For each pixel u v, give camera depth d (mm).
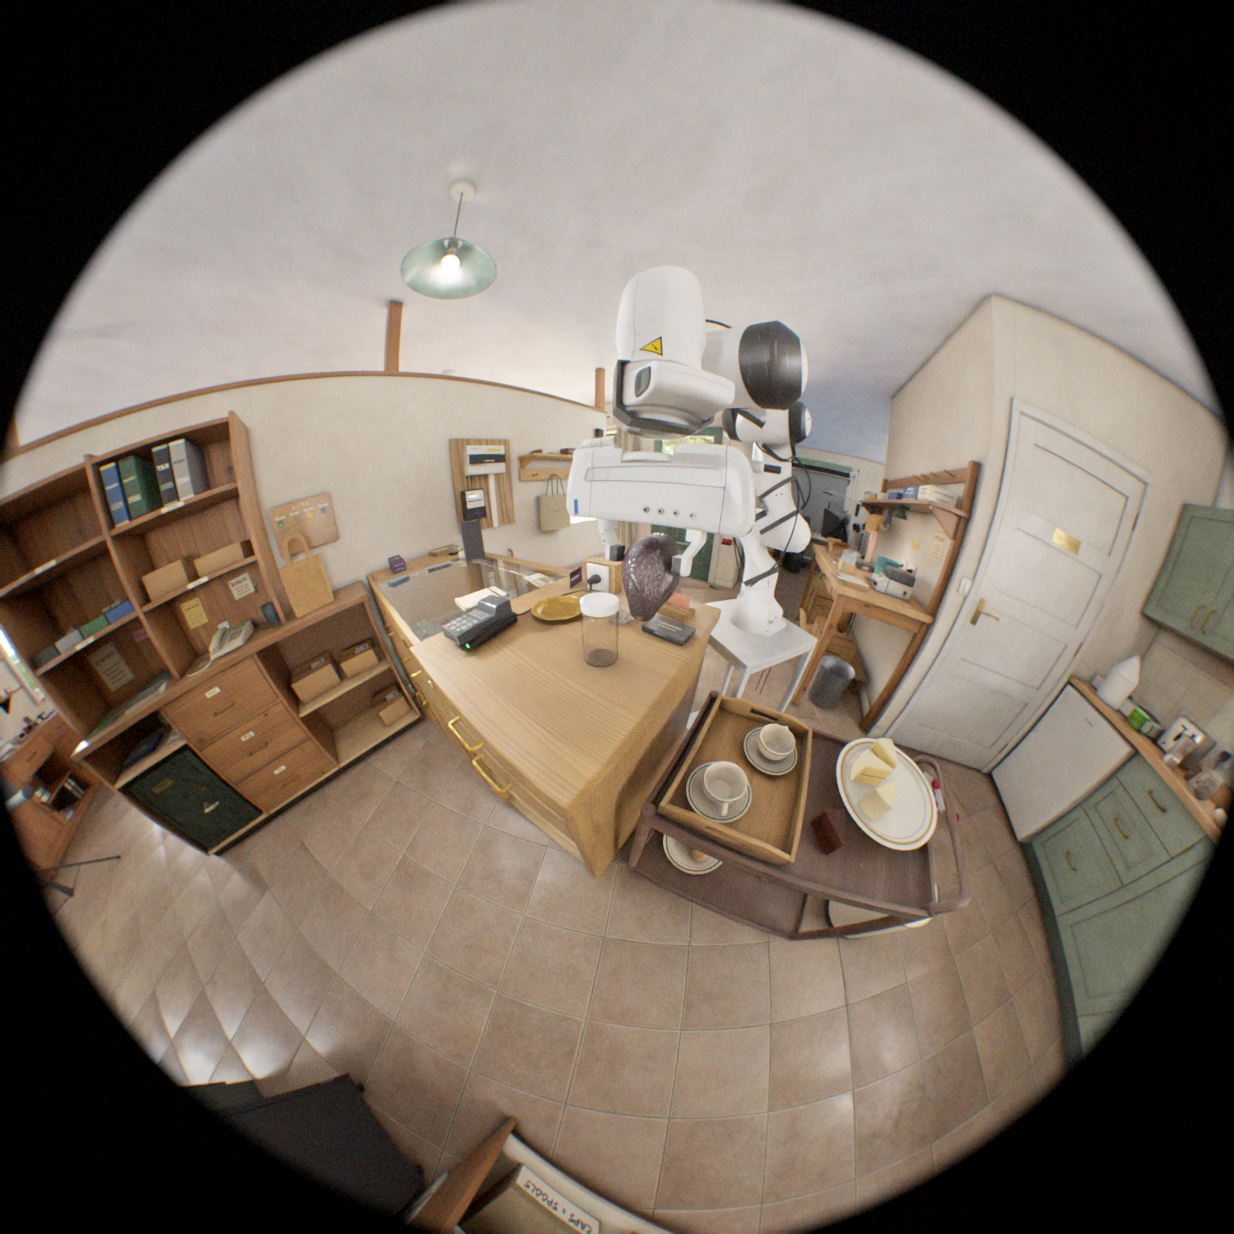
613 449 228
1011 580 452
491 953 427
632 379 160
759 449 513
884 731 1127
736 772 458
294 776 625
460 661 499
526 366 1848
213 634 397
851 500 4034
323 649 960
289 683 724
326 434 673
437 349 1188
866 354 867
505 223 322
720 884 617
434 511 1379
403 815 823
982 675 643
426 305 688
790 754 512
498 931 505
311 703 769
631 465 224
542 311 1035
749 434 487
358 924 337
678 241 472
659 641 584
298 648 827
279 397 387
